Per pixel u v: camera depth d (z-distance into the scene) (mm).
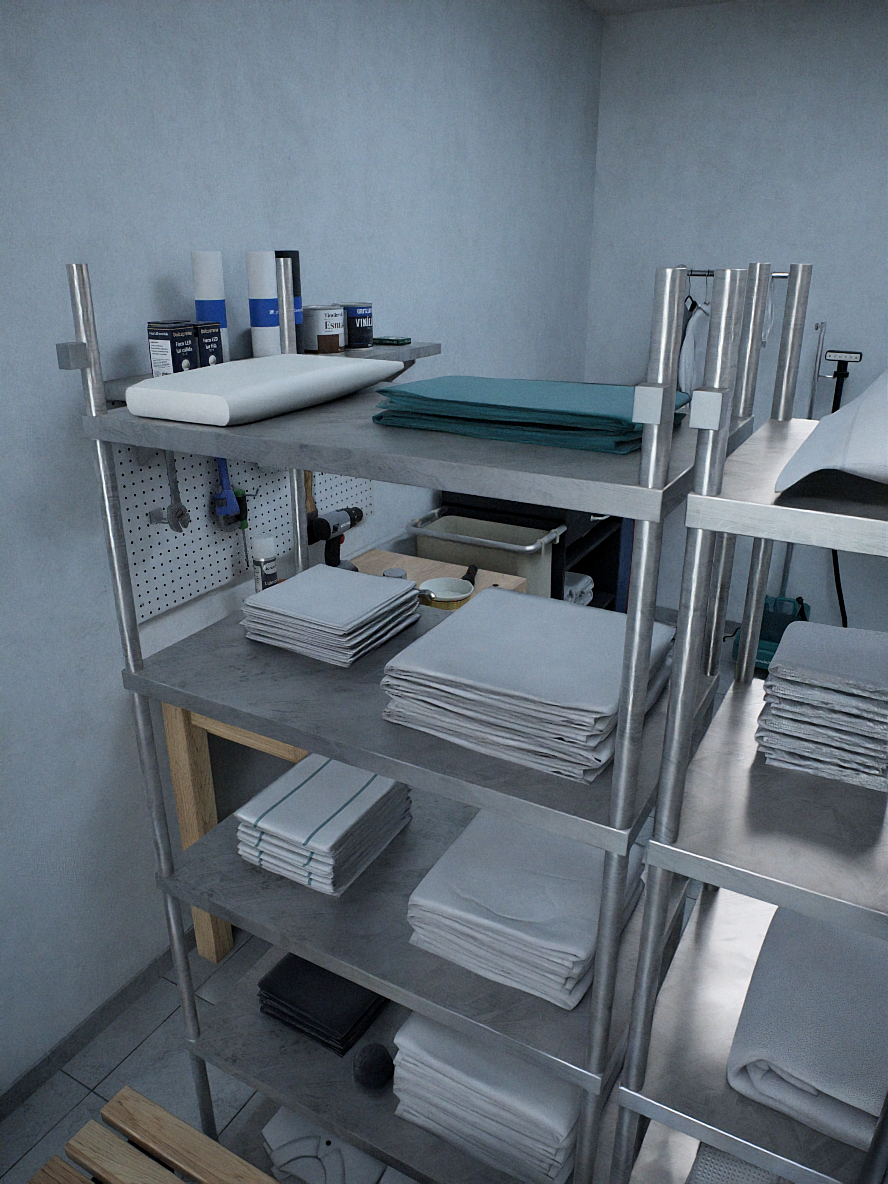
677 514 4205
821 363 3666
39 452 1663
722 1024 1074
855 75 3262
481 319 3164
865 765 934
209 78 1851
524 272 3409
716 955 1181
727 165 3592
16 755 1742
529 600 1229
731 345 673
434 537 2768
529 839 1291
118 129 1677
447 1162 1266
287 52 2041
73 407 1712
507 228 3212
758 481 763
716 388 681
